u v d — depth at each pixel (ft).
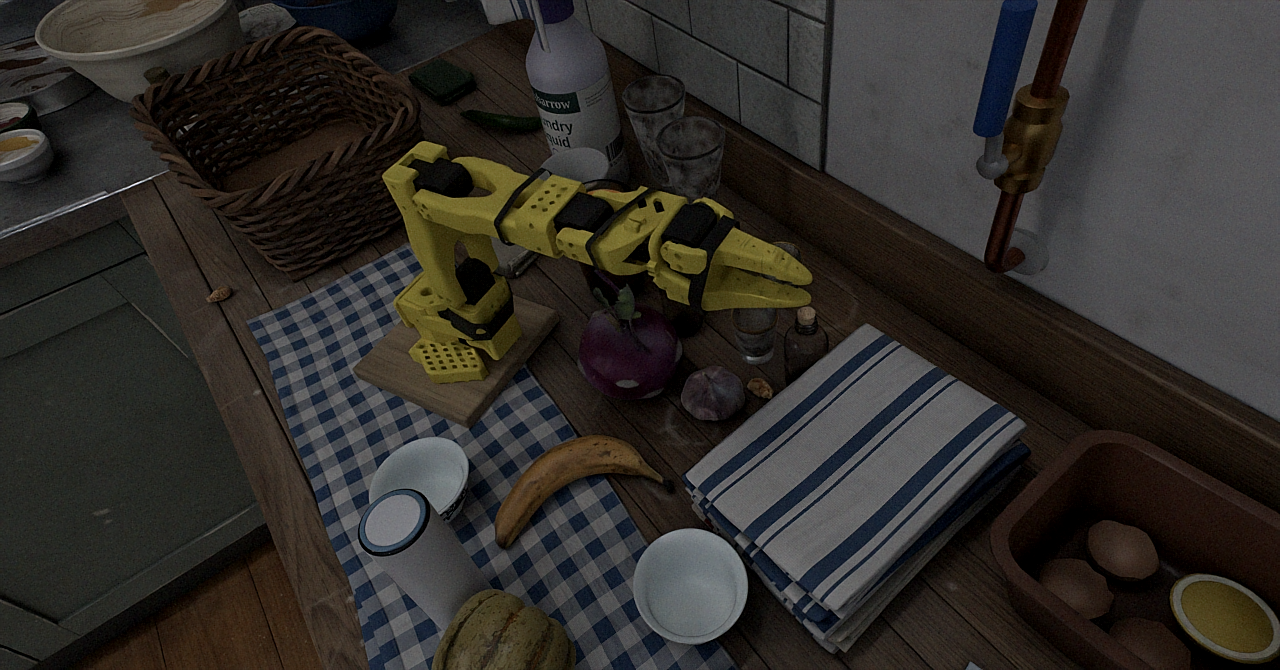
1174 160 1.645
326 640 2.069
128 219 3.837
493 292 2.270
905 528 1.798
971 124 1.998
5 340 3.853
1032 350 2.157
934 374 2.071
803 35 2.282
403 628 2.041
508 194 1.815
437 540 1.701
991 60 1.470
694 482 1.952
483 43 4.157
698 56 2.807
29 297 3.801
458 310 2.241
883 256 2.464
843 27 2.183
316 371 2.706
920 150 2.188
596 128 2.881
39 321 3.883
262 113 3.582
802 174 2.593
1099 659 1.649
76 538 4.694
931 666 1.809
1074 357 2.049
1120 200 1.785
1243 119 1.510
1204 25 1.478
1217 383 1.854
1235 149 1.547
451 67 3.905
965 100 1.974
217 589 5.567
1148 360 1.921
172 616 5.490
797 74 2.396
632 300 2.158
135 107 3.207
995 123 1.548
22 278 3.741
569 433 2.374
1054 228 1.966
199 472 4.907
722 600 1.929
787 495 1.888
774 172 2.720
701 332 2.576
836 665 1.835
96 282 3.919
